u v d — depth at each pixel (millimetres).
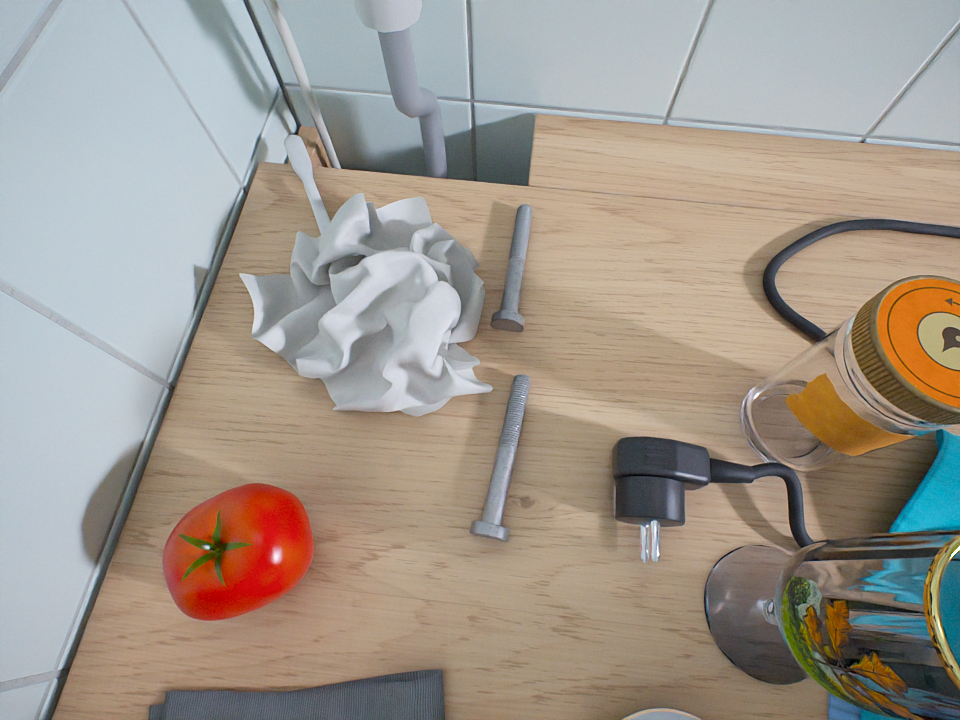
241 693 246
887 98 362
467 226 357
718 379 315
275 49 379
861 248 354
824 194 372
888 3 307
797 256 350
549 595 267
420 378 290
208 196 330
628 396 310
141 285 280
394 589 267
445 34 354
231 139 348
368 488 287
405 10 242
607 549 276
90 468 258
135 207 270
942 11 308
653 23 332
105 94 244
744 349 323
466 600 266
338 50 374
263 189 367
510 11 335
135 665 253
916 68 340
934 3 304
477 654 256
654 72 363
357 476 289
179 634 258
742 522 282
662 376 315
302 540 241
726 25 328
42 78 212
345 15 350
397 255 281
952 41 323
